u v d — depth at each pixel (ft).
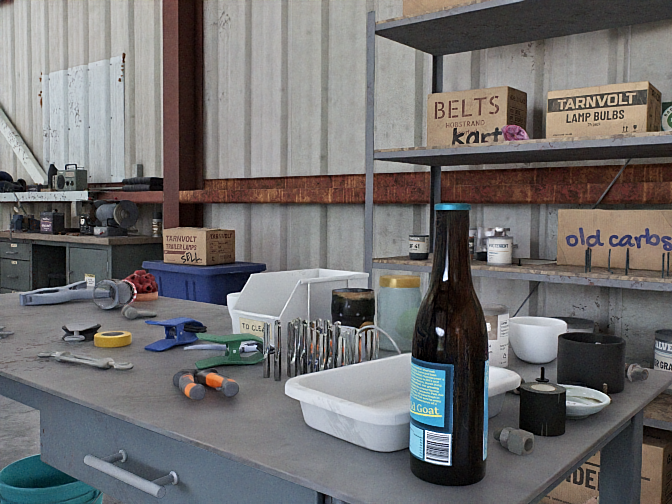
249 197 12.178
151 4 14.940
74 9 17.012
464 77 10.037
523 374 3.295
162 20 13.631
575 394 2.772
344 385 2.686
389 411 2.130
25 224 15.815
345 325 3.901
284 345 3.884
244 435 2.370
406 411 2.143
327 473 2.035
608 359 2.922
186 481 2.520
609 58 8.704
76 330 3.917
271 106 12.673
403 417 2.131
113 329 4.416
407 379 2.939
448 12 7.501
